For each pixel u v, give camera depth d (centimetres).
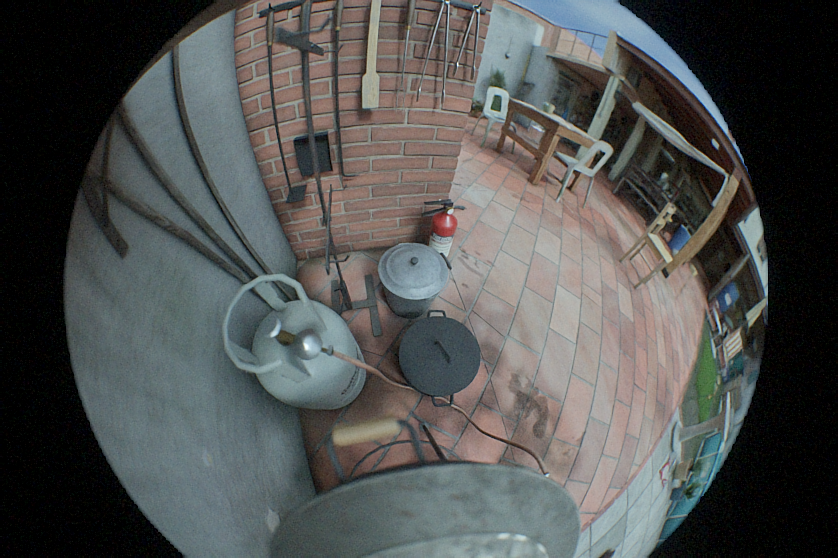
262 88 35.6
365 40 33.3
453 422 77.7
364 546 10.6
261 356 42.4
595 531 32.7
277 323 36.7
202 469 15.3
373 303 101.8
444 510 14.5
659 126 92.4
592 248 152.7
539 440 73.1
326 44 30.9
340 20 22.6
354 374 55.4
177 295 24.1
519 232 145.2
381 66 43.2
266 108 42.9
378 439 71.3
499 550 9.8
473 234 136.9
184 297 26.3
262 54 24.3
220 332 37.8
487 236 137.7
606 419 76.1
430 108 61.1
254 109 40.8
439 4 22.4
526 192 183.1
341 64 39.1
